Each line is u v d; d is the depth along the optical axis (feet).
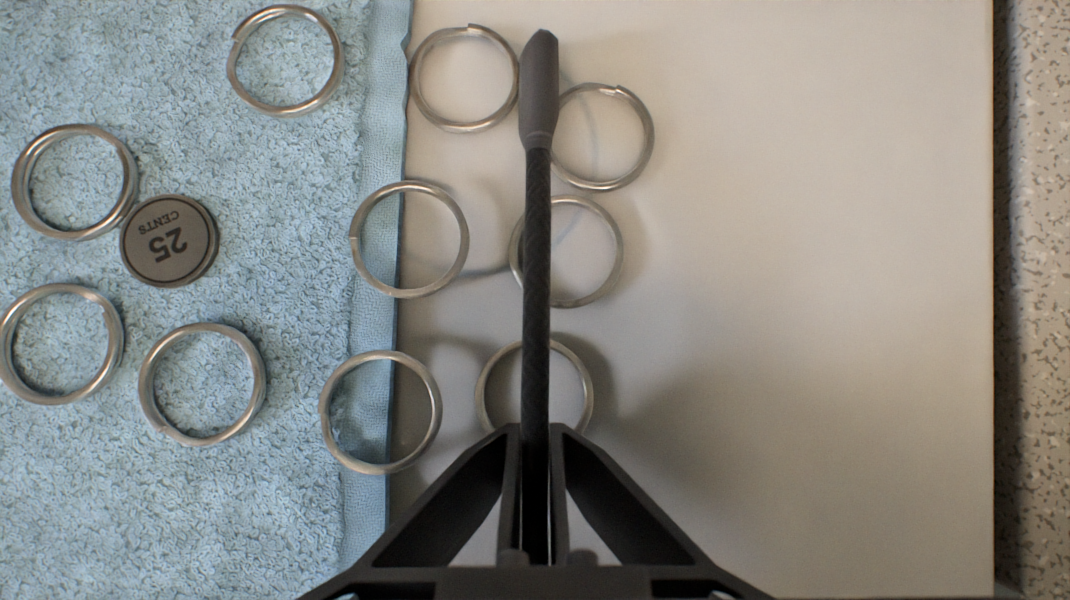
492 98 0.485
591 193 0.478
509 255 0.460
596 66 0.489
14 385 0.430
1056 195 0.482
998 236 0.507
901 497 0.456
